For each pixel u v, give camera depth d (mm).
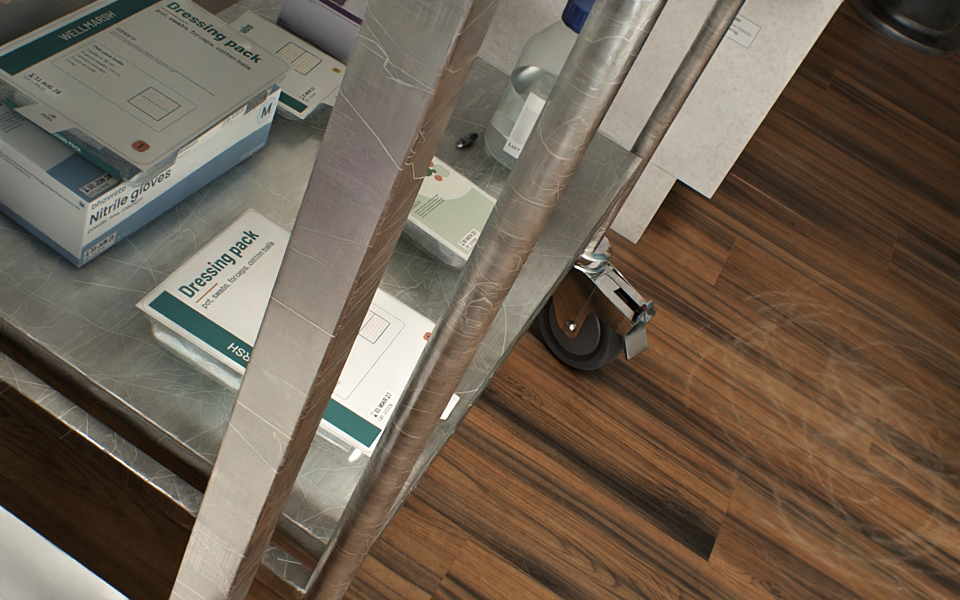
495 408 1269
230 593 515
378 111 332
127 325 772
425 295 908
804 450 1419
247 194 914
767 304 1619
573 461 1256
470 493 1169
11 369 738
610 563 1172
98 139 744
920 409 1576
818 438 1446
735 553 1249
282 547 1041
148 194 820
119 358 750
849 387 1550
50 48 791
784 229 1786
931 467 1492
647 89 1467
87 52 804
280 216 910
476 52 336
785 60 1365
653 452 1314
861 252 1826
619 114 1504
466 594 1079
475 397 878
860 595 1275
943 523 1419
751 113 1420
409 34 313
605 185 1123
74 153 778
